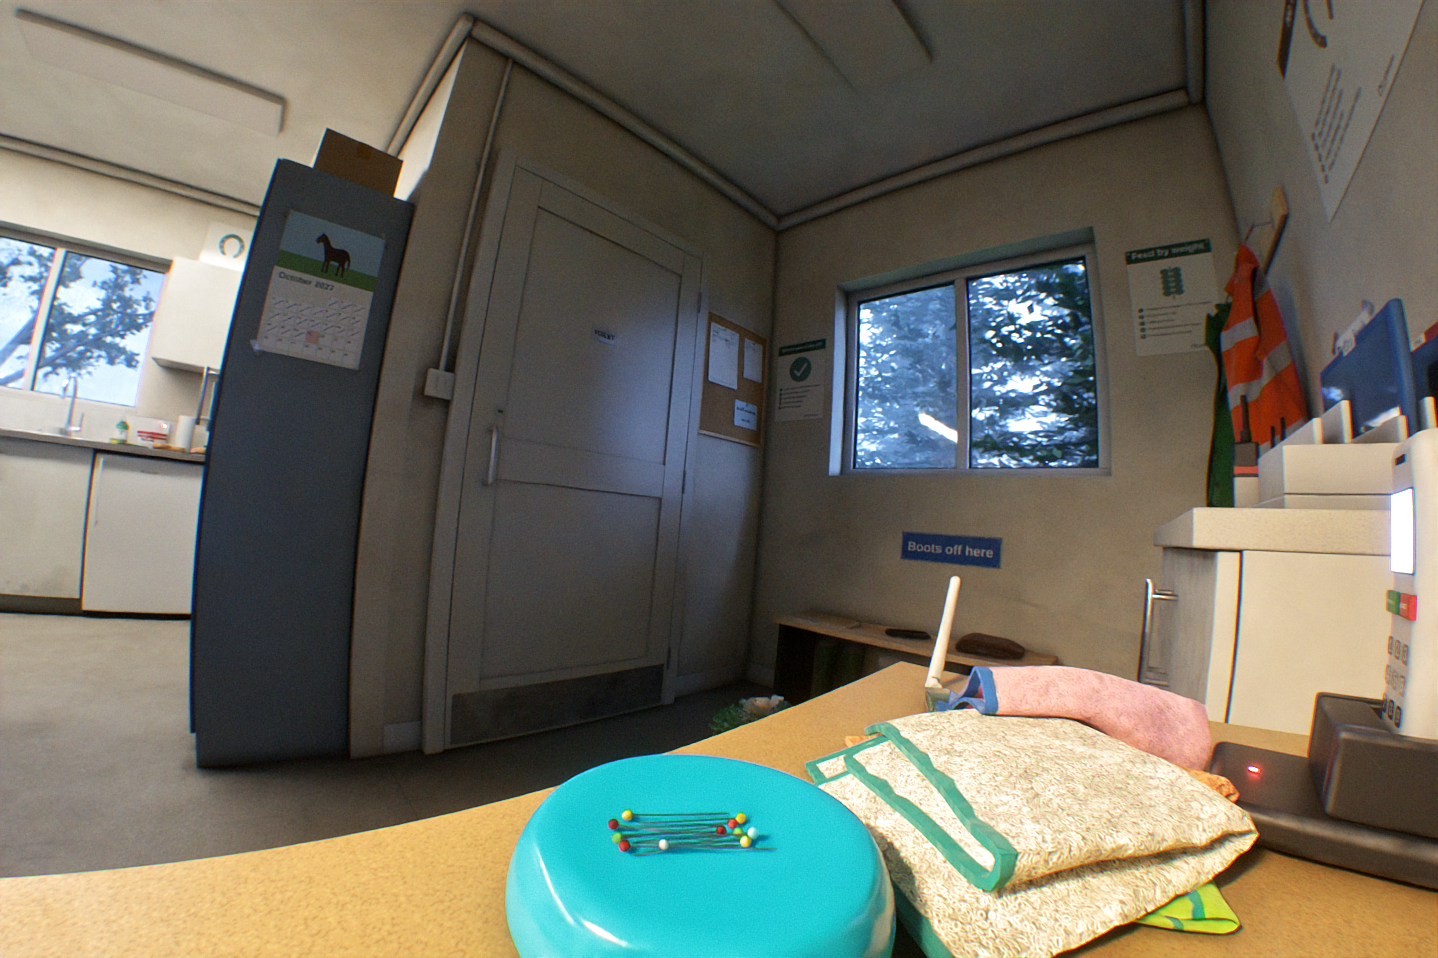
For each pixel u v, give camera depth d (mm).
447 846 149
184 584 2151
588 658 1900
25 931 64
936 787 164
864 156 2168
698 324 2318
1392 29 309
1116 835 117
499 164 1637
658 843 124
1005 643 1588
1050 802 139
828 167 2288
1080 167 1679
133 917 82
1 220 1763
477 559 1599
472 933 113
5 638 1349
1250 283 965
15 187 1788
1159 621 874
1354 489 276
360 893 118
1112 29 1229
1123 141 1553
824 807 146
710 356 2420
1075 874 120
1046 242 1826
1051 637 1624
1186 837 115
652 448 2136
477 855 148
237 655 1169
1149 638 606
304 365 1316
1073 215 1700
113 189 2174
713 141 2199
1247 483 493
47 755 867
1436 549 108
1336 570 257
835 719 304
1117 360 1565
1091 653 1515
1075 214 1694
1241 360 929
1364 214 500
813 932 92
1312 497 300
